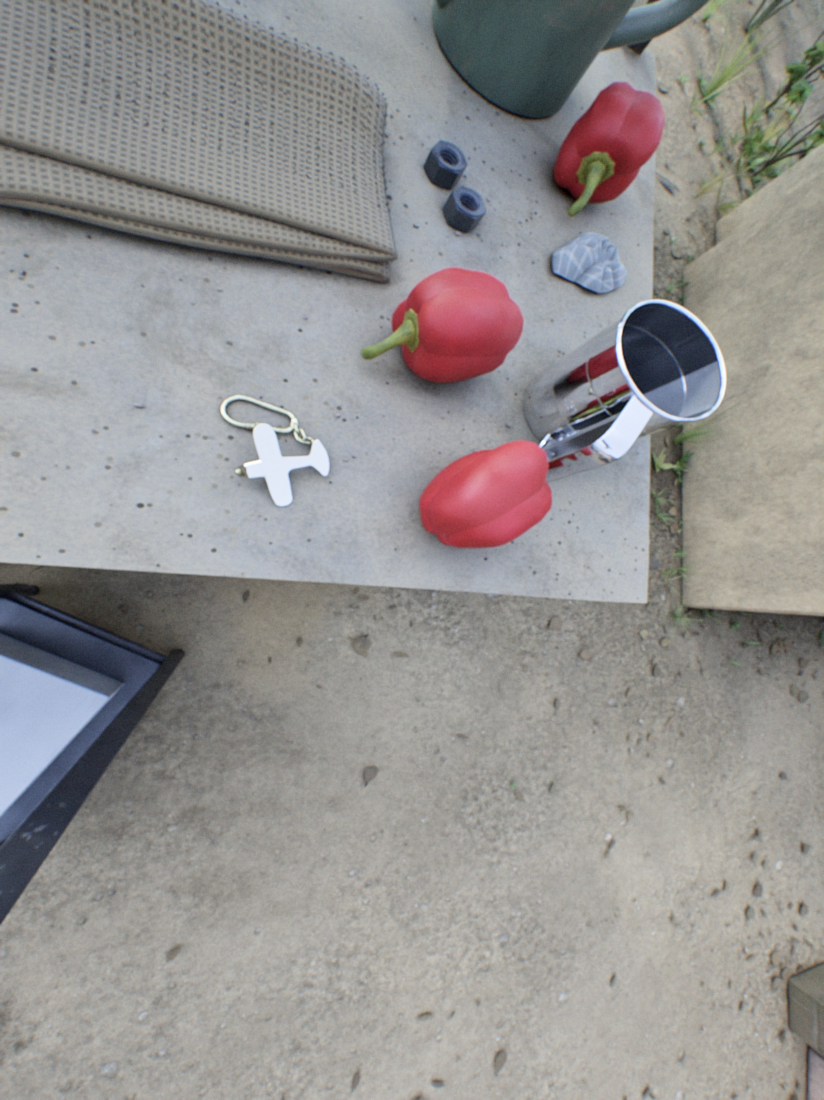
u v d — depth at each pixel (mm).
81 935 834
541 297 348
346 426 276
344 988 1002
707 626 1568
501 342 255
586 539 341
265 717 992
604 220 384
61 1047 807
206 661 957
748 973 1488
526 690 1264
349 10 306
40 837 261
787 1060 1521
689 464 1578
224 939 923
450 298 228
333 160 265
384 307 293
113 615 901
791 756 1689
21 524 210
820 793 1731
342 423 275
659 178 1720
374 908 1045
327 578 264
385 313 293
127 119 224
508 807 1203
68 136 212
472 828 1156
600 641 1384
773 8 2001
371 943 1035
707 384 288
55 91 212
